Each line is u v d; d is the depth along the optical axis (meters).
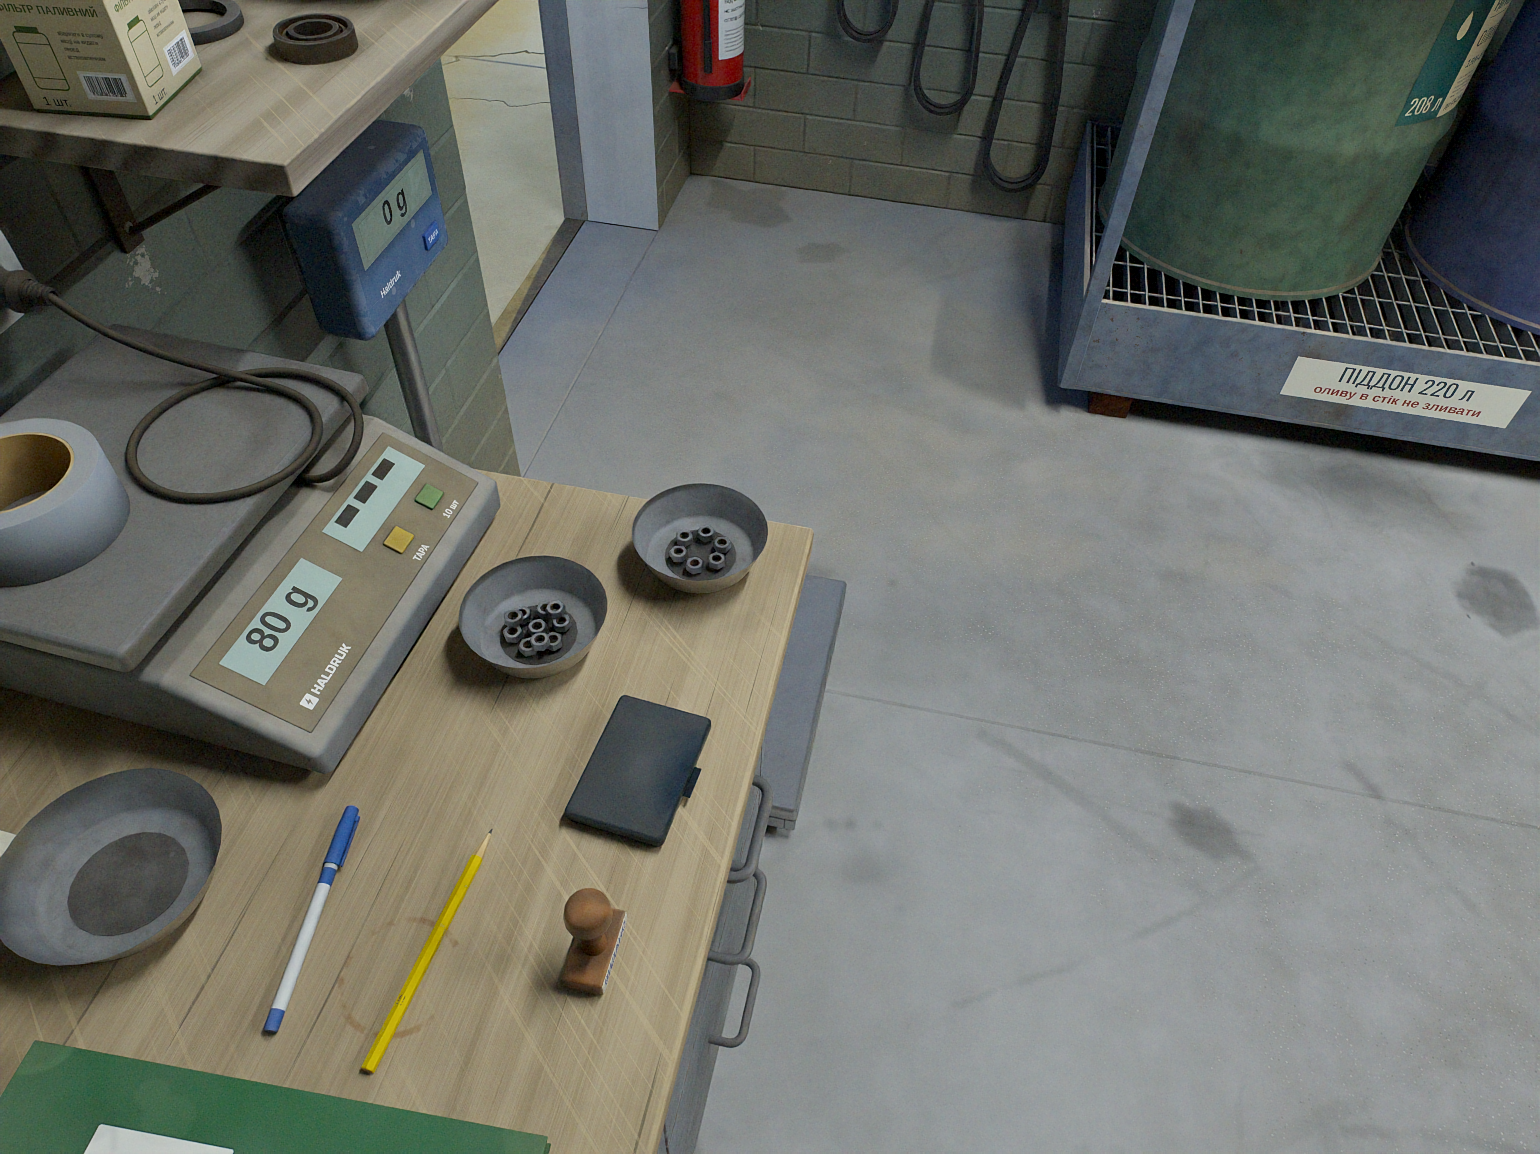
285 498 0.796
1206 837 1.573
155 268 0.992
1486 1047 1.382
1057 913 1.486
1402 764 1.671
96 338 0.862
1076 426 2.203
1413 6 1.653
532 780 0.738
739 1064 1.337
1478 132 1.981
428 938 0.655
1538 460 2.067
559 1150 0.584
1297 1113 1.320
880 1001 1.395
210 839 0.688
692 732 0.752
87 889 0.663
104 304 0.939
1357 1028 1.393
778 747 1.559
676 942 0.664
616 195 2.616
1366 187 1.887
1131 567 1.938
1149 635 1.831
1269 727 1.710
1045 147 2.527
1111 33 2.392
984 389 2.276
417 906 0.674
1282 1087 1.340
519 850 0.702
